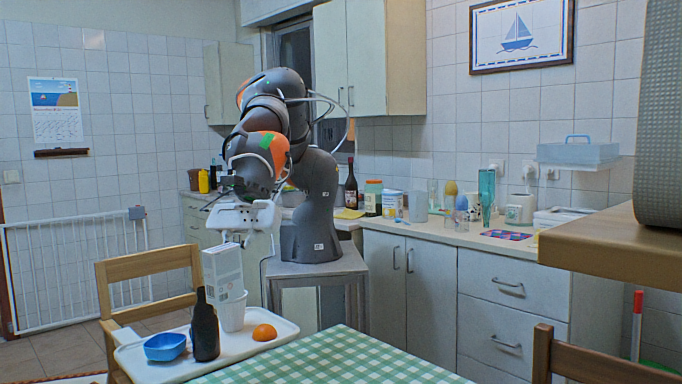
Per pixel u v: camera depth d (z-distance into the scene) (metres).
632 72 1.796
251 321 1.476
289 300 2.755
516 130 2.186
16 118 3.042
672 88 0.241
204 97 3.876
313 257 1.833
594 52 1.890
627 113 1.825
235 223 1.160
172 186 3.764
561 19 1.956
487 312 1.792
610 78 1.857
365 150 2.969
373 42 2.372
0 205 3.020
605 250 0.243
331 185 1.838
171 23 3.645
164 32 3.616
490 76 2.255
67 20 3.182
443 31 2.427
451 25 2.386
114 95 3.420
